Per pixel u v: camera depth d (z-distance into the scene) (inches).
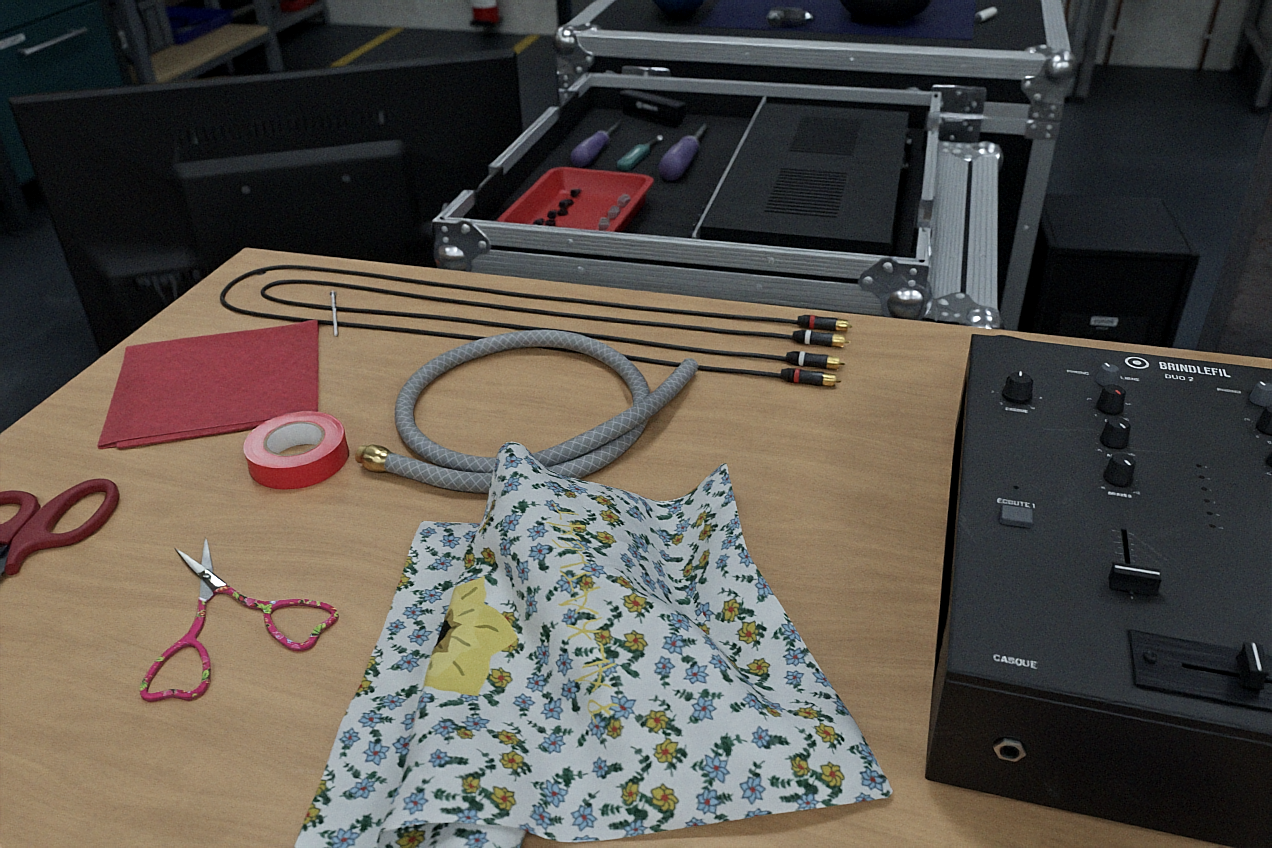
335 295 38.99
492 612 24.49
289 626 25.48
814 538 27.68
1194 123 137.38
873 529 27.92
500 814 20.12
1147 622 20.26
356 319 37.83
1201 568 21.44
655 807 20.64
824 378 33.49
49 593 26.61
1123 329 76.52
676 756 21.08
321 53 172.52
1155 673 19.14
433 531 28.04
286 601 25.97
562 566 23.96
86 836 20.93
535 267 44.78
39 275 108.48
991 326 41.89
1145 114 140.57
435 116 87.43
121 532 28.48
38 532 27.99
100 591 26.63
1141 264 73.61
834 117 55.90
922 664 24.08
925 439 31.16
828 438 31.30
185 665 24.54
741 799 20.65
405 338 36.65
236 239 87.86
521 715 22.54
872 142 52.66
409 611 25.67
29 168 116.29
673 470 30.19
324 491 29.75
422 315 37.70
